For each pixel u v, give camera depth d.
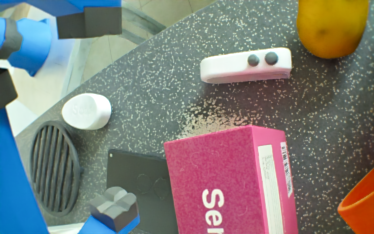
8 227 0.050
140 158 0.303
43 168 0.428
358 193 0.178
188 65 0.288
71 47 0.571
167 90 0.304
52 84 0.615
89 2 0.063
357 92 0.198
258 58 0.206
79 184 0.378
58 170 0.407
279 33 0.234
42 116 0.460
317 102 0.218
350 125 0.203
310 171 0.222
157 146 0.312
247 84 0.253
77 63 0.600
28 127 0.495
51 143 0.441
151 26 0.764
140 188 0.304
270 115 0.242
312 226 0.220
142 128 0.324
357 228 0.127
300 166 0.227
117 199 0.113
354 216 0.124
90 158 0.380
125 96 0.339
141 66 0.324
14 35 0.533
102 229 0.105
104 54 1.667
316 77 0.218
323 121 0.216
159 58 0.309
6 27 0.513
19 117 1.558
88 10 0.064
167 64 0.303
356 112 0.199
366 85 0.194
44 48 0.616
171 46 0.300
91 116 0.335
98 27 0.069
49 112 0.445
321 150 0.217
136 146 0.330
